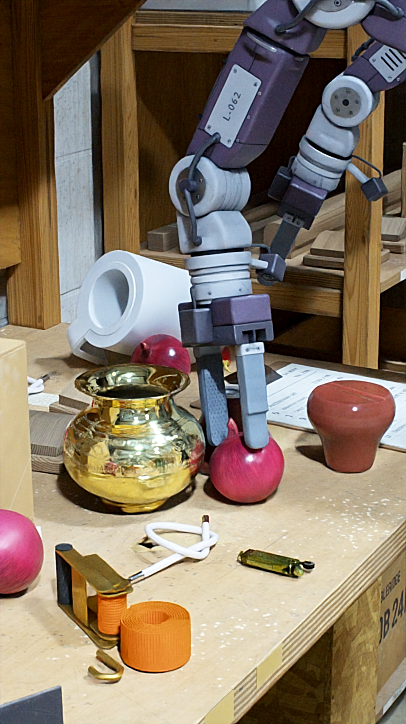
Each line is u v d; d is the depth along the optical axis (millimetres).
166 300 1855
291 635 1233
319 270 2277
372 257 2156
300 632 1250
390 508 1486
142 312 1830
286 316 3058
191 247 1474
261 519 1463
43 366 1972
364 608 2213
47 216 2109
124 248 2364
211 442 1523
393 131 3169
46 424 1614
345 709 2204
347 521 1455
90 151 2348
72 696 1129
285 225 1839
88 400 1732
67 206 2311
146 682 1150
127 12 1949
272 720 2207
